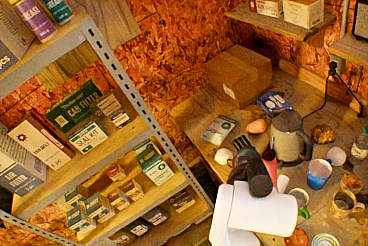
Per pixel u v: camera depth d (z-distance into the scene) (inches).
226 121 46.18
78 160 31.48
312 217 29.52
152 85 51.13
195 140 47.67
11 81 19.39
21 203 29.78
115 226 40.05
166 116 58.02
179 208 53.17
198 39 49.75
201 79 56.51
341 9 29.74
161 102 54.90
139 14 40.91
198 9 45.59
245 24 53.01
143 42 44.50
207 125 49.28
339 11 30.26
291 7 31.63
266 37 51.44
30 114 26.24
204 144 46.10
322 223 28.44
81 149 31.28
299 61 45.98
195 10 45.44
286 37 45.15
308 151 30.79
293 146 32.98
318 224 28.57
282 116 32.18
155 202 41.08
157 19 43.05
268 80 47.41
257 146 41.19
